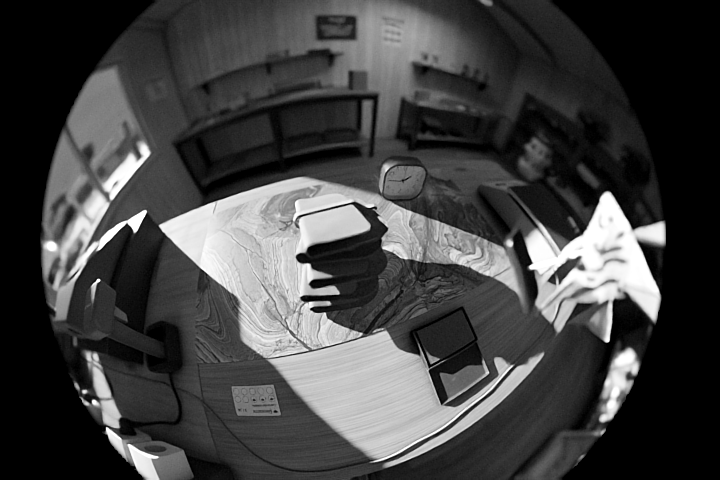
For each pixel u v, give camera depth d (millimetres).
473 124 2759
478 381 205
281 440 160
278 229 394
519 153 2414
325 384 225
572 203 899
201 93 1233
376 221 246
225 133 1822
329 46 1357
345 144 2092
